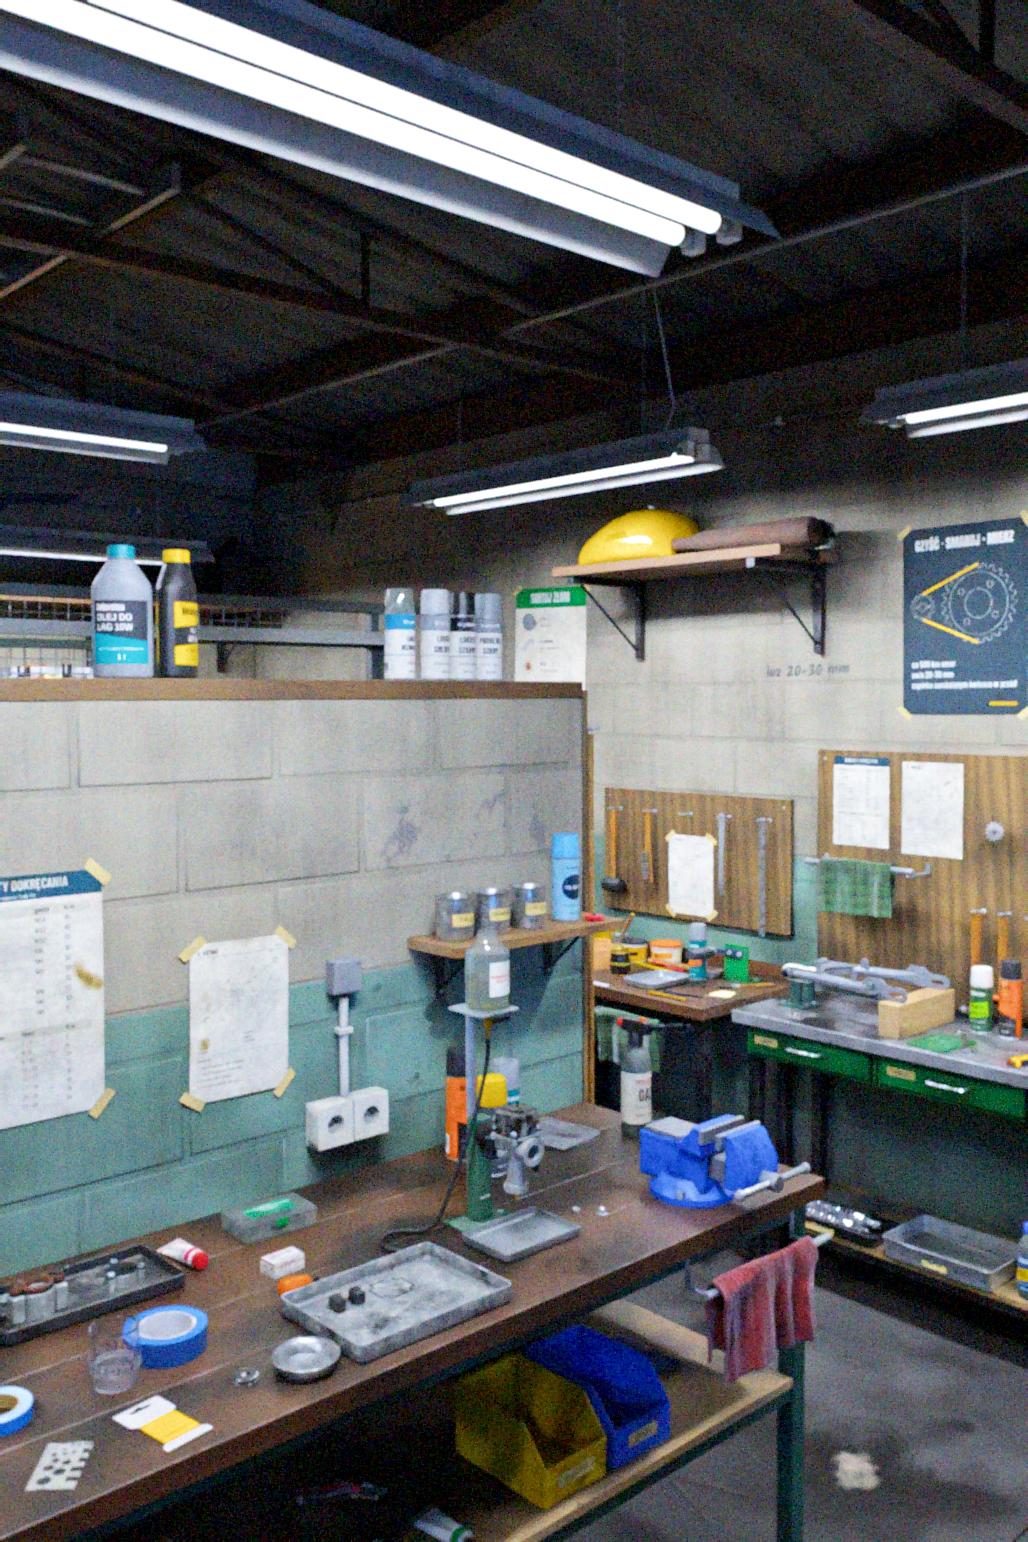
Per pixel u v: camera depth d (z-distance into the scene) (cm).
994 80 244.3
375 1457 233.3
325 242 443.6
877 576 427.6
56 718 220.4
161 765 233.7
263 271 473.4
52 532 530.7
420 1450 235.4
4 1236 217.3
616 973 465.5
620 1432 230.1
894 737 425.1
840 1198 426.0
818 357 444.7
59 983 221.7
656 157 178.9
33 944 218.5
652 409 496.8
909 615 419.2
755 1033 417.7
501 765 289.2
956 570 406.4
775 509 456.8
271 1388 181.6
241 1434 170.6
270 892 250.1
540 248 430.0
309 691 254.3
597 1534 289.2
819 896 430.5
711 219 187.0
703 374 481.8
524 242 426.9
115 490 658.5
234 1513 217.5
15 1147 218.0
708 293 452.5
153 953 234.0
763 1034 415.4
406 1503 220.0
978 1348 370.7
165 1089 236.3
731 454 470.0
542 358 441.4
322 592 665.3
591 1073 317.7
